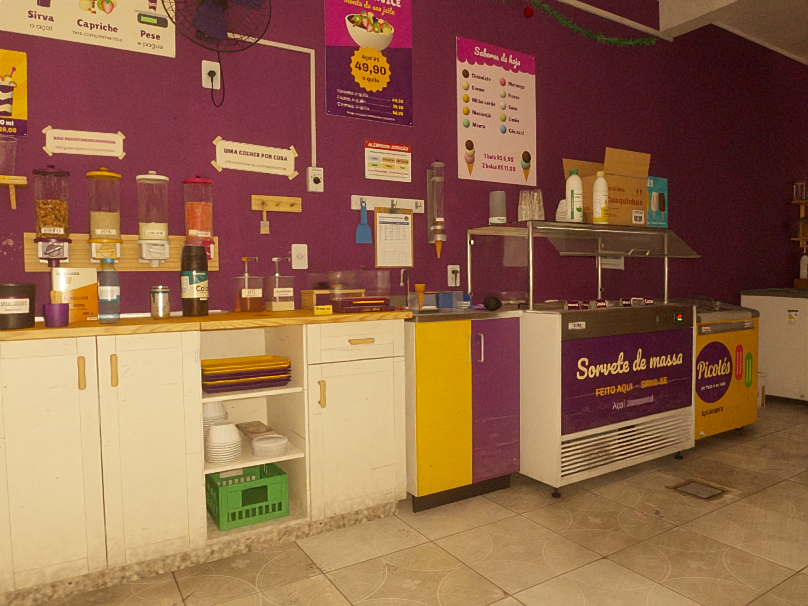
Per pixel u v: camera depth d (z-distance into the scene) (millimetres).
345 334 2244
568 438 2593
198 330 1967
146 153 2336
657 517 2382
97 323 1894
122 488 1841
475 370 2562
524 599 1788
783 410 4187
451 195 3152
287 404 2351
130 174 2306
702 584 1843
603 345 2698
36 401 1708
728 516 2365
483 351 2538
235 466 2066
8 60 2067
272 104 2609
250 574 1966
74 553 1770
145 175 2182
